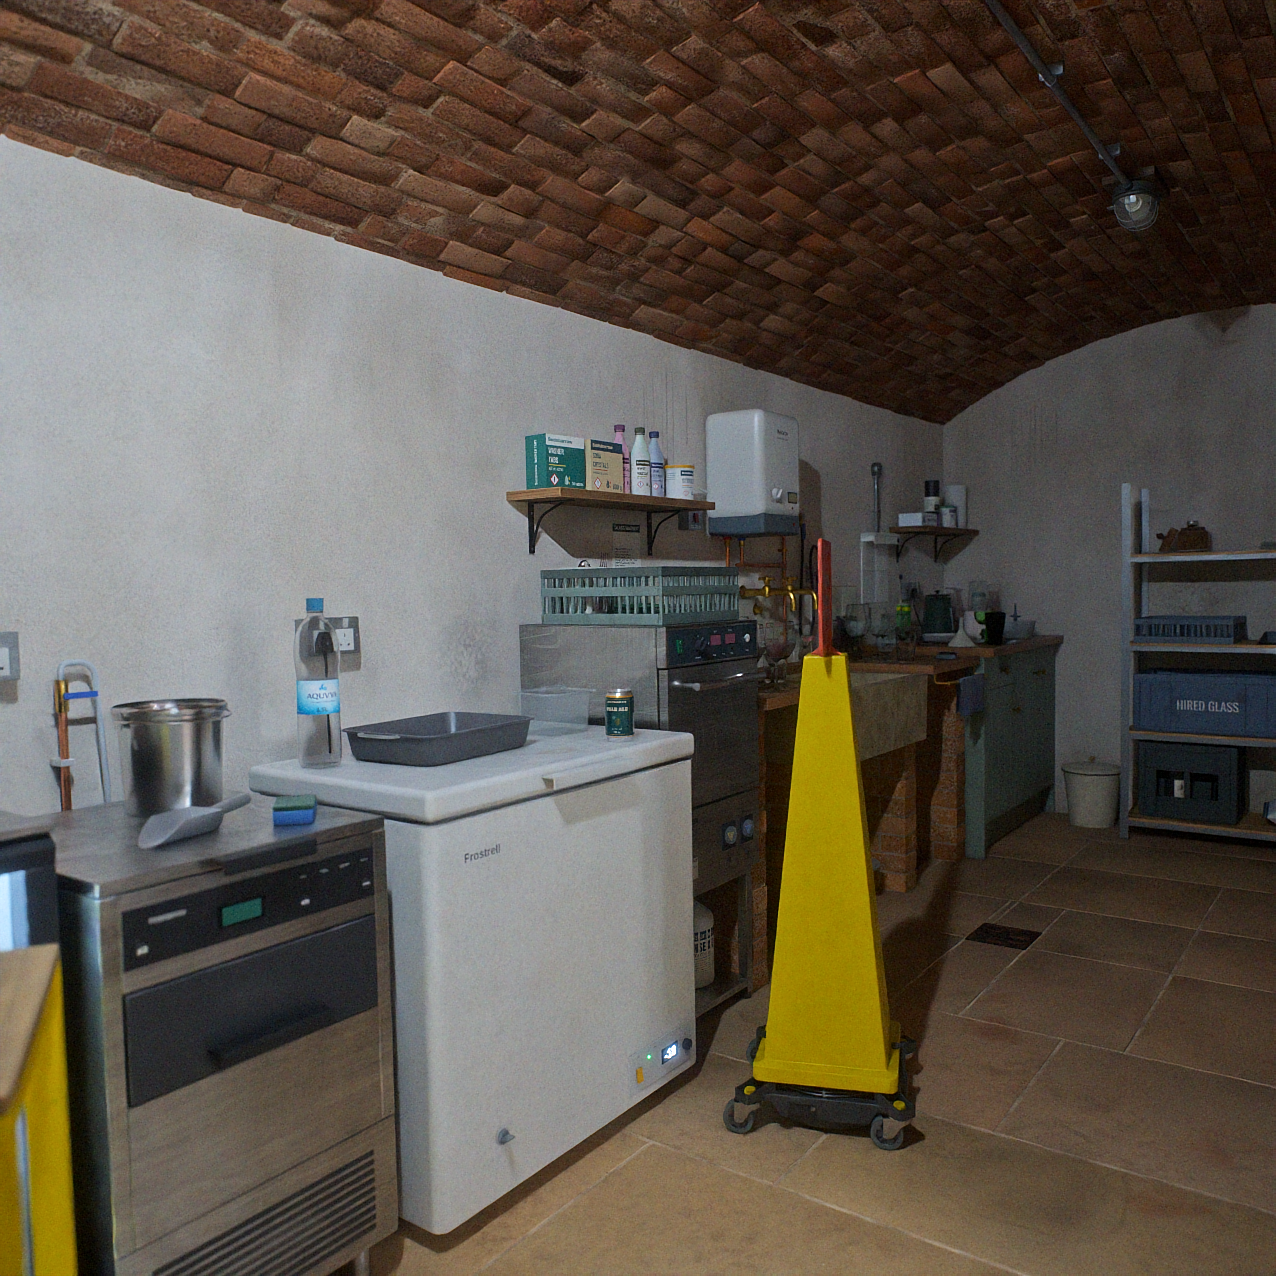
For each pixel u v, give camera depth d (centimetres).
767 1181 213.3
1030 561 543.2
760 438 359.8
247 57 194.6
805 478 438.6
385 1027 180.9
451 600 278.0
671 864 245.6
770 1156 222.2
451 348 276.5
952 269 386.5
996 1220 198.4
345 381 249.3
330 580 246.8
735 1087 232.5
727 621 288.3
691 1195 208.5
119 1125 143.6
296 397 238.4
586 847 220.0
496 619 291.9
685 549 367.1
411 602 266.9
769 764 362.4
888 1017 247.2
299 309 238.7
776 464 367.3
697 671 275.7
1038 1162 217.9
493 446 289.7
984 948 344.8
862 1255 188.9
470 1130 193.9
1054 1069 259.1
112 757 205.9
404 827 188.0
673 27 218.3
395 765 213.1
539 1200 207.9
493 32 208.6
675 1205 205.3
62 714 194.6
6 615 189.9
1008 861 450.0
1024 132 289.0
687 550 368.2
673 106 246.3
